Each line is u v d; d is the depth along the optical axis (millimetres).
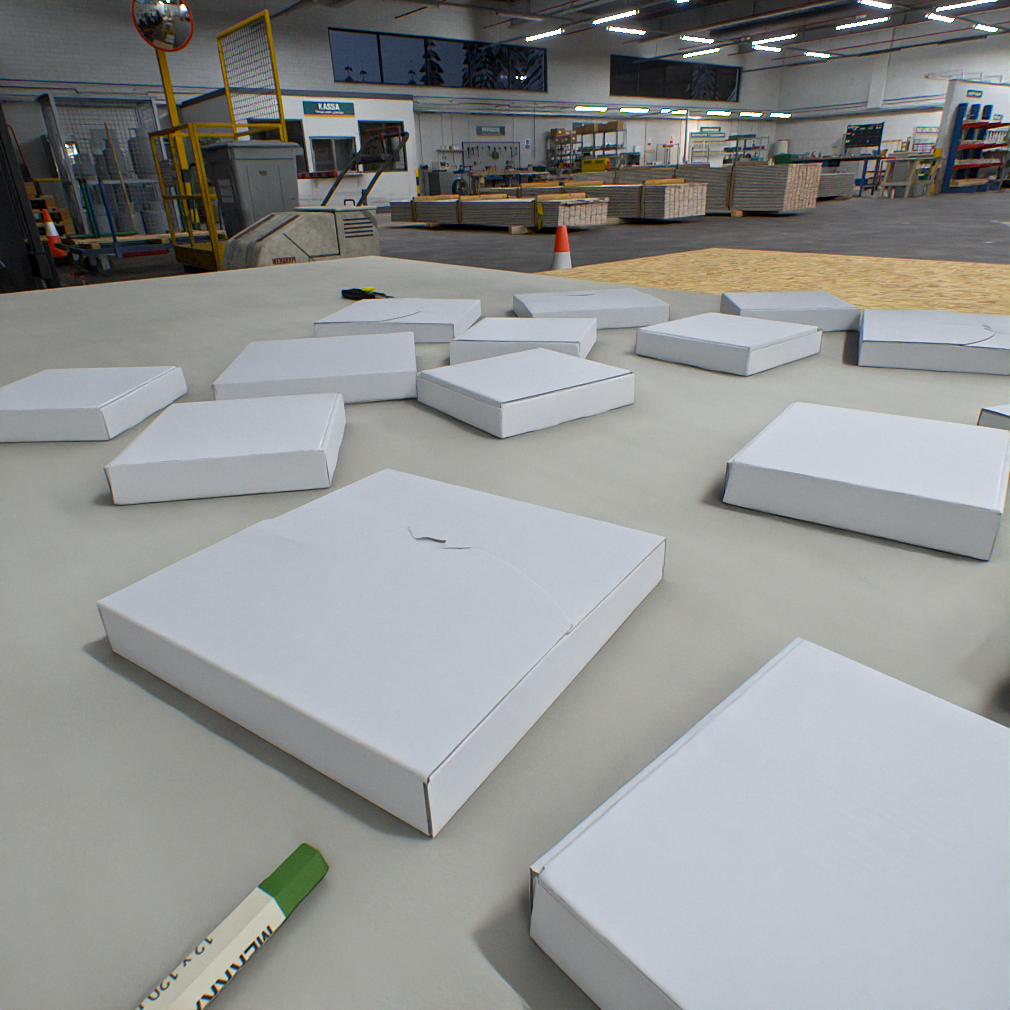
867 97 29018
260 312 1237
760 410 640
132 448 511
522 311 1062
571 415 629
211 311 1266
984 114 17574
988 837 193
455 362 828
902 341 742
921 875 184
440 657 278
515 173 21537
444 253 7655
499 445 580
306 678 270
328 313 1202
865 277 2138
